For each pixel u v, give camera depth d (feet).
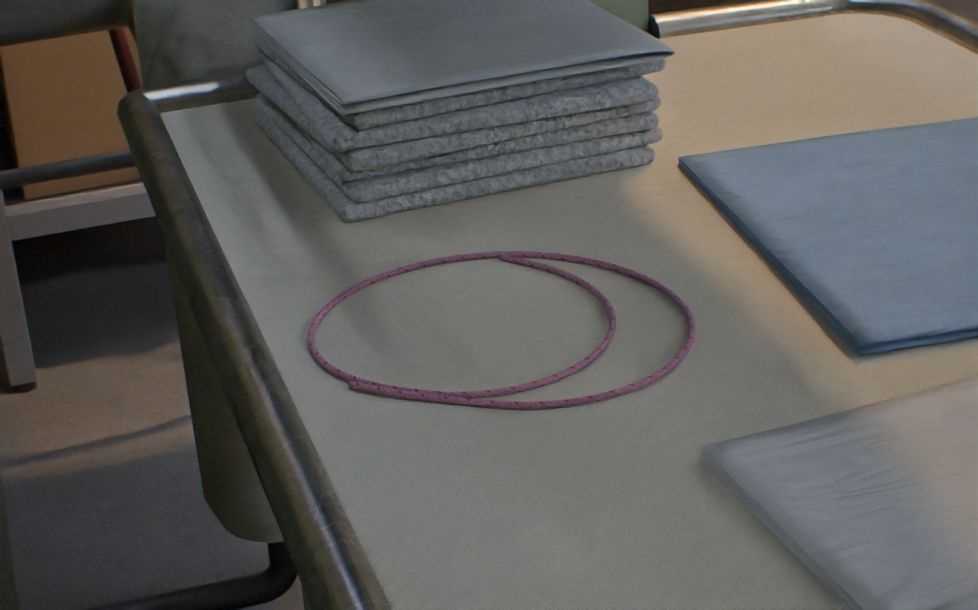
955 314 2.090
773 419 1.926
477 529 1.755
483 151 2.534
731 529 1.731
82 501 5.690
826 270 2.228
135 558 5.369
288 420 1.909
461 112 2.486
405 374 2.065
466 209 2.518
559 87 2.538
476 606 1.635
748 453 1.829
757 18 3.284
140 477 5.815
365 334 2.167
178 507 5.632
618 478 1.830
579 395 1.998
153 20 3.124
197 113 2.973
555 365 2.068
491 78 2.488
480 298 2.245
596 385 2.018
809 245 2.303
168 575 5.277
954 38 3.145
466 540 1.737
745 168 2.572
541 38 2.625
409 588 1.666
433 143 2.472
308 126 2.574
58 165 4.600
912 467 1.785
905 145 2.624
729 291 2.228
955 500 1.724
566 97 2.526
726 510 1.763
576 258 2.325
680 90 2.954
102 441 6.049
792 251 2.288
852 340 2.057
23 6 4.290
